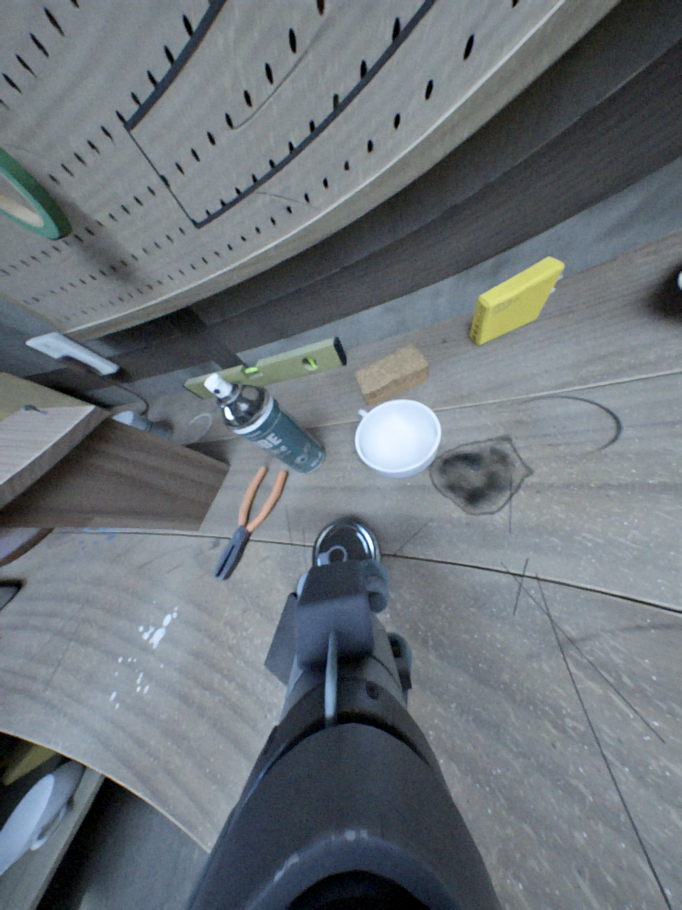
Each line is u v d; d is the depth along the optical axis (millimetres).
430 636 191
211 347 481
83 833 991
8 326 526
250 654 239
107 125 246
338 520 239
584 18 190
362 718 63
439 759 167
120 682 283
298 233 267
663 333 242
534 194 264
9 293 417
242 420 205
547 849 149
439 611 195
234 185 252
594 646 165
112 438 268
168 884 849
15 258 365
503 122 234
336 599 85
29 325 513
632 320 258
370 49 197
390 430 289
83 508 253
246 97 237
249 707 220
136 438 284
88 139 255
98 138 253
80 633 340
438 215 274
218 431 475
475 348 318
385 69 200
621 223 287
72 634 344
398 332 401
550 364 266
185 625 283
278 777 55
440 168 250
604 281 293
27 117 258
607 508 191
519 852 151
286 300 370
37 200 270
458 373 308
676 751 148
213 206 267
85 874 946
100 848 956
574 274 314
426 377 317
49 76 237
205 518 361
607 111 235
